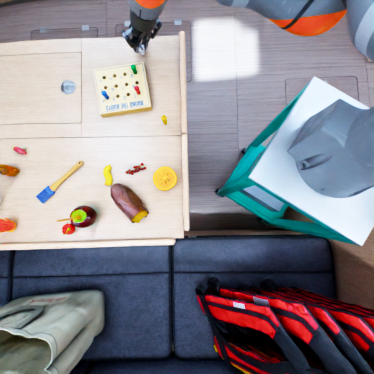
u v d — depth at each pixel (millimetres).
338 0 436
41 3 1534
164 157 701
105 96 674
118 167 701
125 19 1512
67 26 1516
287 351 574
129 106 691
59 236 688
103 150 706
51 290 927
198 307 910
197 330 904
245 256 925
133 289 920
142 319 909
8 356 778
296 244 933
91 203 694
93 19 1516
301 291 848
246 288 852
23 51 737
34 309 784
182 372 861
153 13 518
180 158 700
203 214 1399
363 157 439
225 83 1465
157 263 935
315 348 527
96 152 706
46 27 1518
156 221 686
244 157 1214
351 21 388
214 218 1396
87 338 767
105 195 695
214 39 1490
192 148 1435
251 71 1468
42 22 1522
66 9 1526
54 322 667
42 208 695
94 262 935
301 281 911
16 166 707
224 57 1479
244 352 743
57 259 940
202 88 1465
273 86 1457
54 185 691
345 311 526
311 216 620
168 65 724
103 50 732
